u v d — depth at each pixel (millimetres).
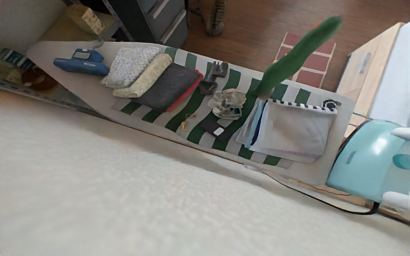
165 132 296
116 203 80
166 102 261
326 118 269
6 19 645
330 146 288
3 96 440
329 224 181
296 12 1415
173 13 971
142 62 269
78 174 99
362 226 235
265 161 281
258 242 87
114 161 154
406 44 858
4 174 73
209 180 209
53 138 166
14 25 673
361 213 238
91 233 55
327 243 119
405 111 703
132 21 841
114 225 63
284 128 266
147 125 299
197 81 299
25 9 679
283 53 1319
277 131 265
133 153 225
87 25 699
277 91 311
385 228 289
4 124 158
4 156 91
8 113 221
